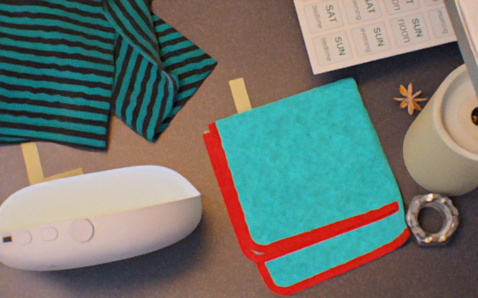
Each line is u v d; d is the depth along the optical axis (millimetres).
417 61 938
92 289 888
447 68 936
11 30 917
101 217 741
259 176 903
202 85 933
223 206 905
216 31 946
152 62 908
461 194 903
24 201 769
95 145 907
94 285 889
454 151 752
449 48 941
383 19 894
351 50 887
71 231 735
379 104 928
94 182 764
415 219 869
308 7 897
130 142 920
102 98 910
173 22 949
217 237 899
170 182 794
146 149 919
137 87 922
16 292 888
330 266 887
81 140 908
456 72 764
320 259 889
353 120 914
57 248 743
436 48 941
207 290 887
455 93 783
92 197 750
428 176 863
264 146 910
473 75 492
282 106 918
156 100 919
